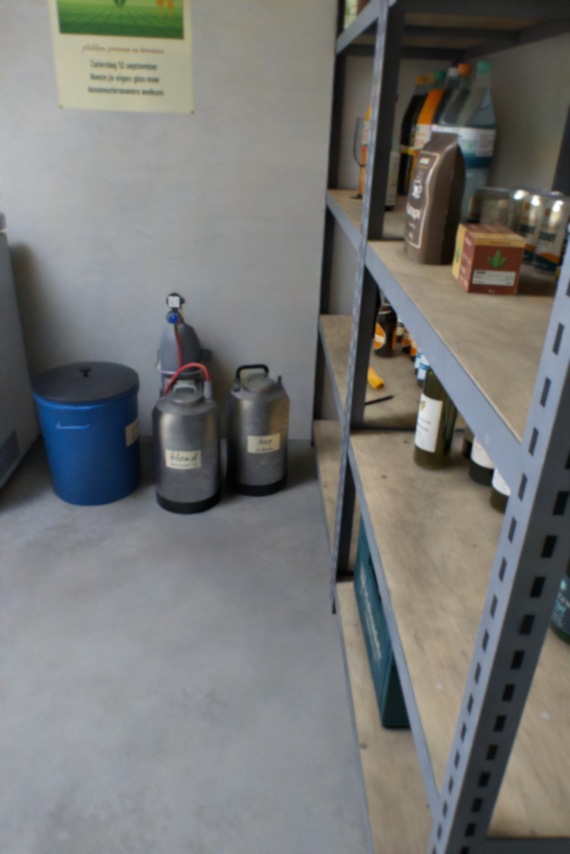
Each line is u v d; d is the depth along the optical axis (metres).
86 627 1.541
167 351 2.120
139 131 1.972
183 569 1.750
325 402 2.409
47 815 1.130
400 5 1.058
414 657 0.821
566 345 0.393
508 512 0.479
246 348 2.303
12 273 2.062
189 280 2.186
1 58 1.875
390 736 1.189
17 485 2.104
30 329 2.249
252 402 1.962
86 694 1.366
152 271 2.169
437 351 0.694
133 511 1.993
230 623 1.572
